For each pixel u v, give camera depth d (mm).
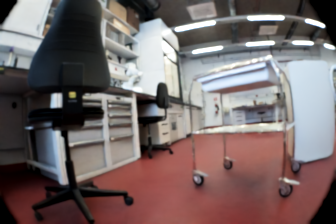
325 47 4864
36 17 1383
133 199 969
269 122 6415
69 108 649
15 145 1353
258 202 757
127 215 809
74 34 679
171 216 784
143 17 4187
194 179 1206
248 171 1311
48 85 619
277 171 1135
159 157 2354
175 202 951
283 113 748
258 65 869
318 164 918
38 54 607
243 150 2178
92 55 761
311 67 1054
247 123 6795
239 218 654
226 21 4532
